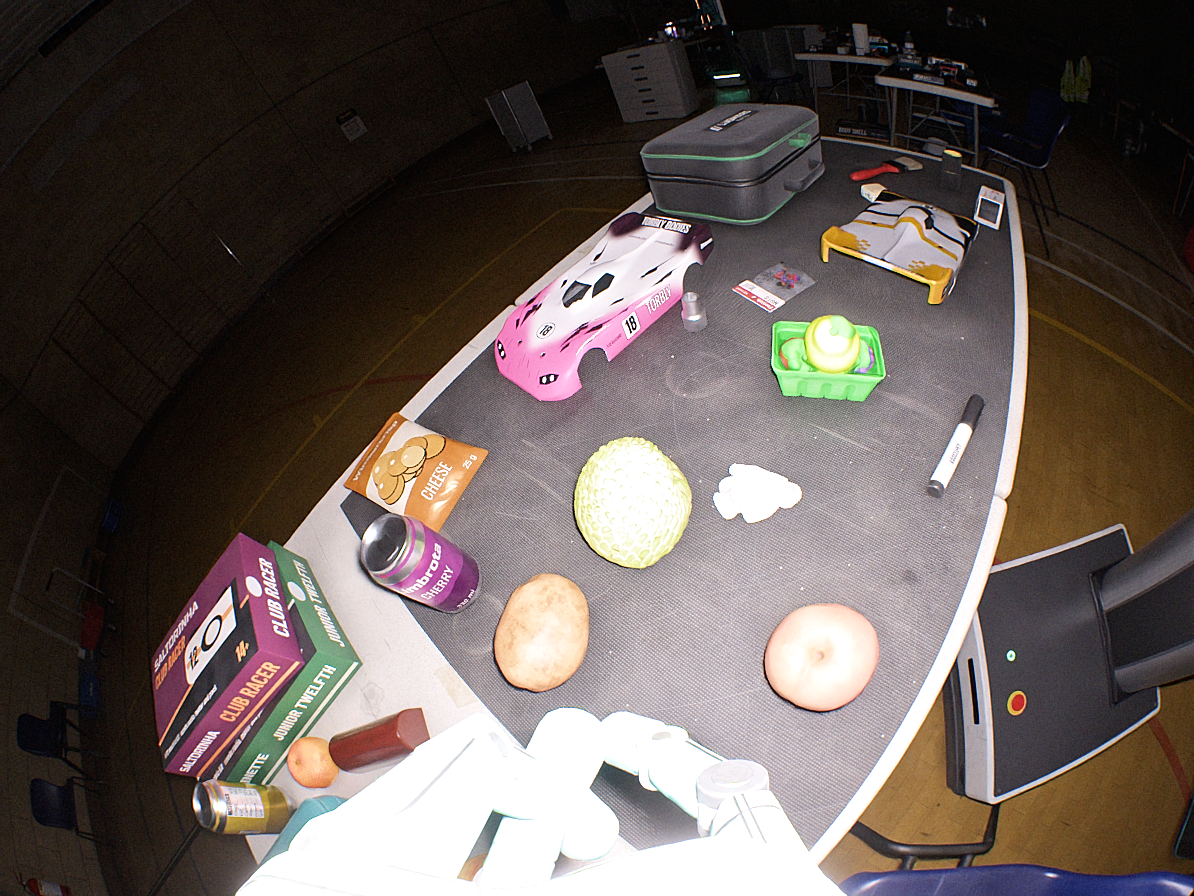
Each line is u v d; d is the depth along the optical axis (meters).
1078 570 0.458
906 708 0.219
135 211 3.529
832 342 0.307
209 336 5.546
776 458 0.378
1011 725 0.396
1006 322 0.344
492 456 0.505
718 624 0.315
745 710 0.269
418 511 0.475
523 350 0.549
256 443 2.495
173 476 3.121
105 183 2.833
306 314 3.713
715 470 0.394
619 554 0.337
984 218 0.435
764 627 0.300
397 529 0.329
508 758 0.076
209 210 4.568
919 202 0.461
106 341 3.954
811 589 0.302
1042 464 0.787
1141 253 0.781
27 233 1.951
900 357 0.383
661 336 0.523
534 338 0.547
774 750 0.243
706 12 3.205
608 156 3.220
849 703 0.241
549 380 0.511
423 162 6.937
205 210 4.513
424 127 6.542
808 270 0.505
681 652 0.313
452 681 0.364
